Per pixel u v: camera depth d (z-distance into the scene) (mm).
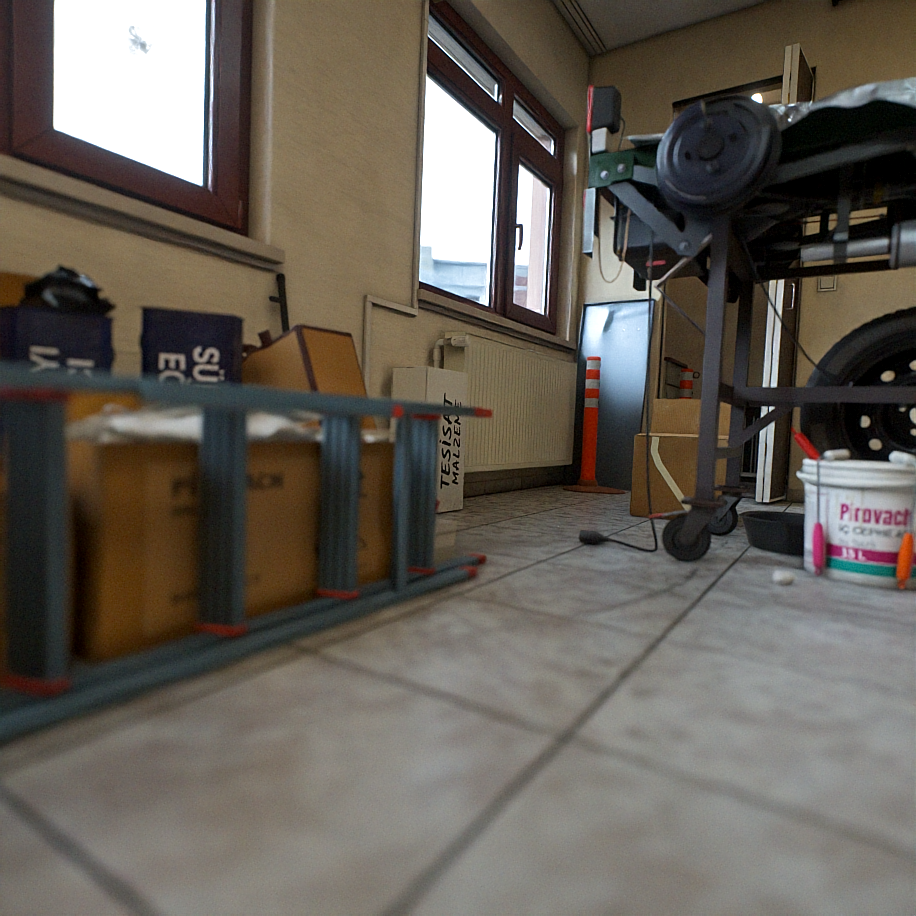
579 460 3737
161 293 1580
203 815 517
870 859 495
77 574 832
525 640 975
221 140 1777
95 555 804
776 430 3071
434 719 702
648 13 3417
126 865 457
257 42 1859
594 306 3839
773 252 1999
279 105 1856
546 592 1267
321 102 1996
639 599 1241
